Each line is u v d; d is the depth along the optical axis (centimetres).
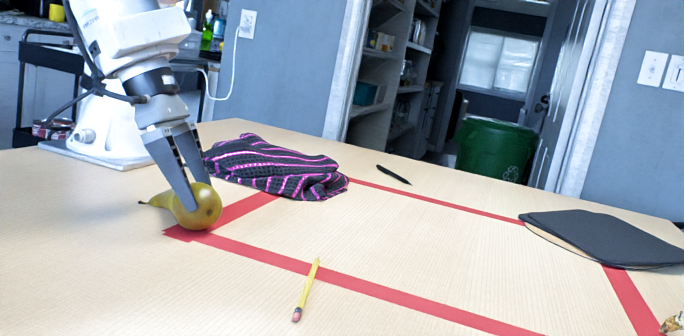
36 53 209.2
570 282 77.5
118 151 93.1
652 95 188.0
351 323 54.1
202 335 47.2
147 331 46.3
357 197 101.2
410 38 382.7
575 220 105.9
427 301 62.4
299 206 89.1
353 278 64.8
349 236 79.3
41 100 329.5
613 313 69.2
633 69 188.6
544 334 59.7
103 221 67.8
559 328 61.9
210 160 100.4
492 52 1319.7
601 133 194.4
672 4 182.5
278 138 144.8
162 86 66.1
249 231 73.8
